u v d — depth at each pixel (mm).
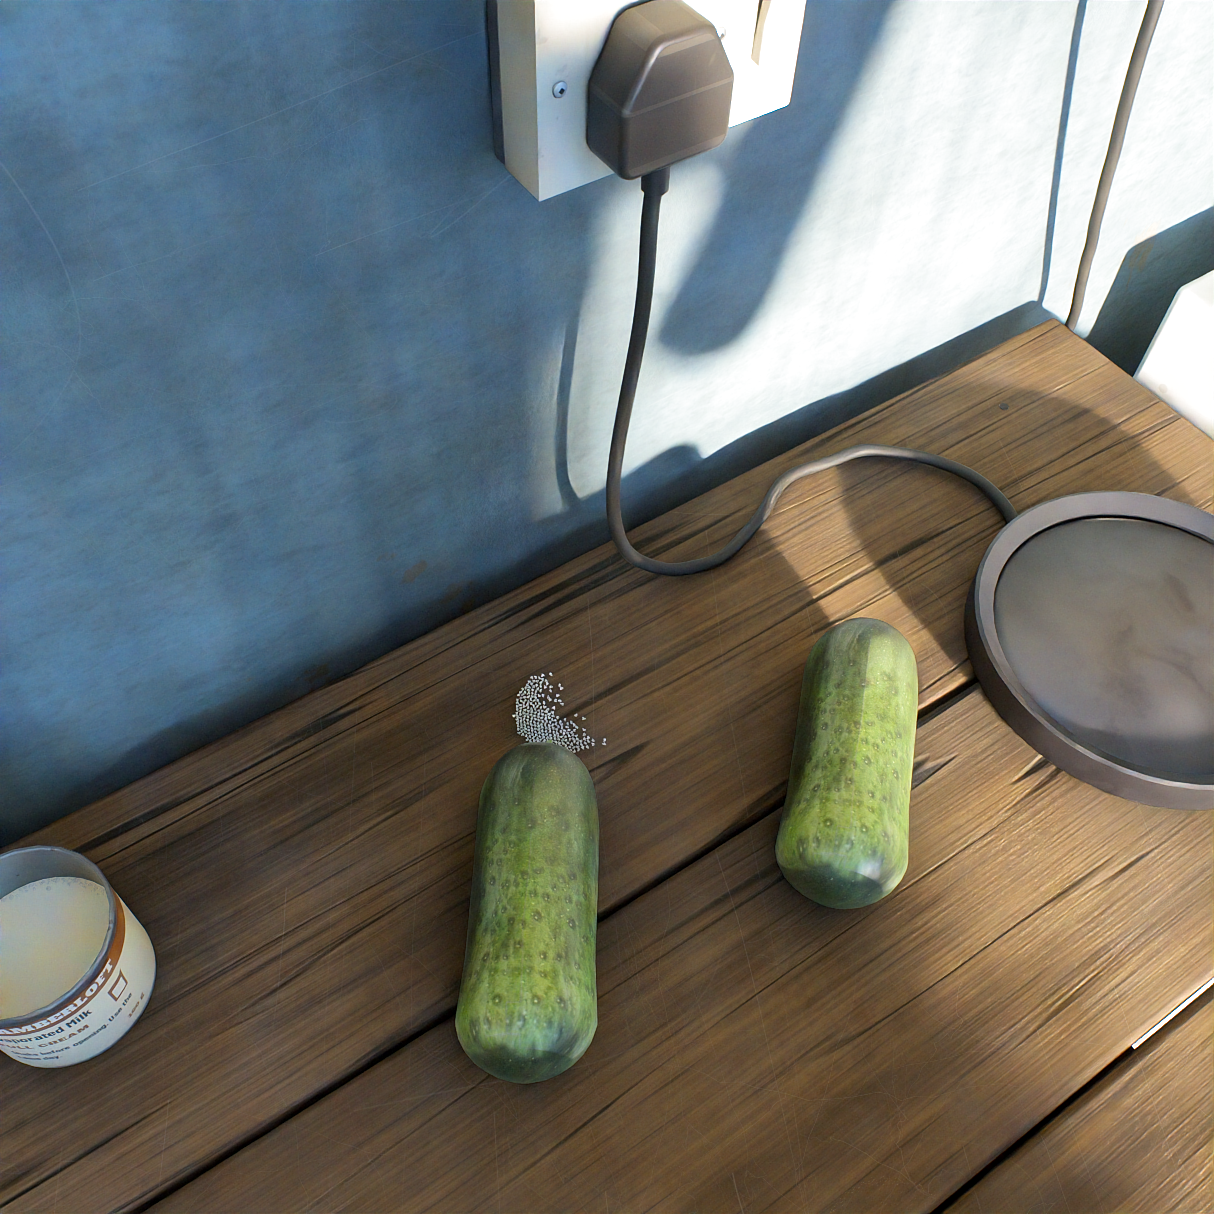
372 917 522
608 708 588
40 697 518
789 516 663
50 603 484
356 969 509
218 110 380
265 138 396
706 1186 463
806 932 523
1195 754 562
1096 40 623
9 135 349
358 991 503
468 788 560
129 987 475
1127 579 622
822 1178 465
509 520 626
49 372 411
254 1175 461
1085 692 581
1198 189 811
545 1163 466
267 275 434
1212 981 1056
